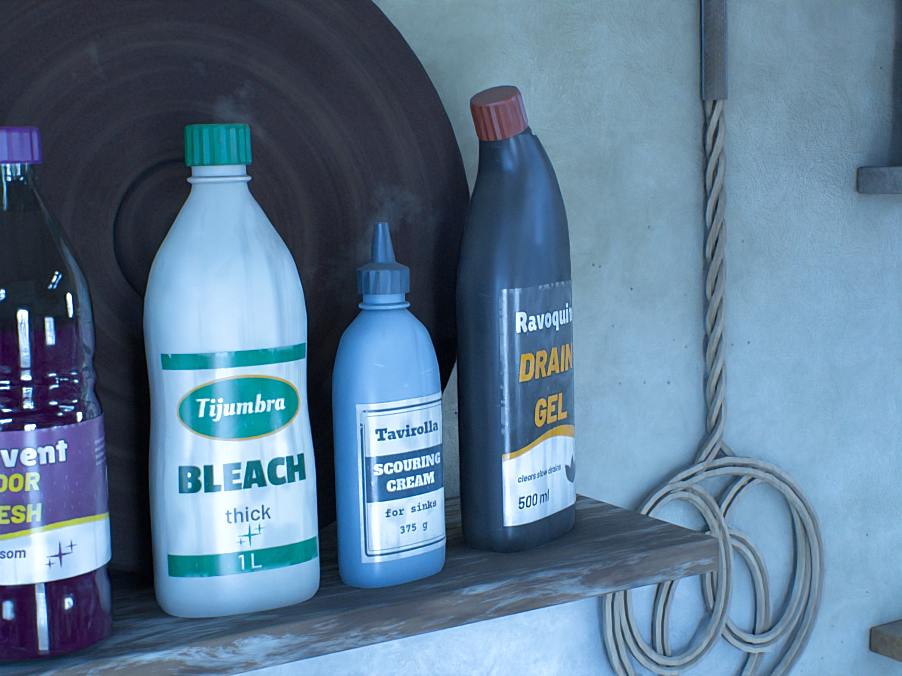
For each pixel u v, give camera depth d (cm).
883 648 129.4
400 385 84.5
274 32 90.9
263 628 78.6
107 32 85.6
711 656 121.6
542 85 107.9
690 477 116.9
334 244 92.8
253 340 79.5
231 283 78.8
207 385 79.0
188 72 88.1
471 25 104.4
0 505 72.3
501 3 105.5
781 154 120.3
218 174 79.4
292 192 91.4
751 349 120.6
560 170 109.4
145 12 86.8
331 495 92.5
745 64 117.5
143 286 86.6
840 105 123.1
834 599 128.2
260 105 90.4
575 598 88.8
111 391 85.6
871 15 123.9
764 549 123.5
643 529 96.6
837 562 128.0
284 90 91.2
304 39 91.9
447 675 108.6
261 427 80.3
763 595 122.7
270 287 79.9
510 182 90.6
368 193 94.1
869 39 124.1
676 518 118.3
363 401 83.7
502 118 89.7
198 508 79.6
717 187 115.0
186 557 80.0
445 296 96.8
